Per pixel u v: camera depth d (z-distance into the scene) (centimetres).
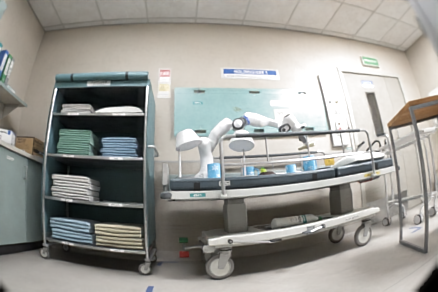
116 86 201.1
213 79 276.9
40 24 263.0
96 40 281.1
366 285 78.9
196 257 203.8
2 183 126.0
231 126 214.3
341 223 156.6
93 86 196.5
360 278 90.8
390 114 293.8
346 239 198.5
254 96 270.8
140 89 209.1
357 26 303.8
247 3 274.3
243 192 154.1
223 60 288.1
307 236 220.2
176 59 281.7
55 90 191.1
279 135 167.6
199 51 289.2
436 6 26.0
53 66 261.2
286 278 125.3
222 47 295.1
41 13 245.8
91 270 138.2
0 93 172.9
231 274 150.7
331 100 277.2
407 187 253.1
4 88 165.5
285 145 256.9
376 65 316.5
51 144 184.3
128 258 194.5
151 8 273.7
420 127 292.0
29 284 77.9
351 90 298.6
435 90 280.4
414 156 272.9
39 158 186.7
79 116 190.3
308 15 291.1
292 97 276.1
